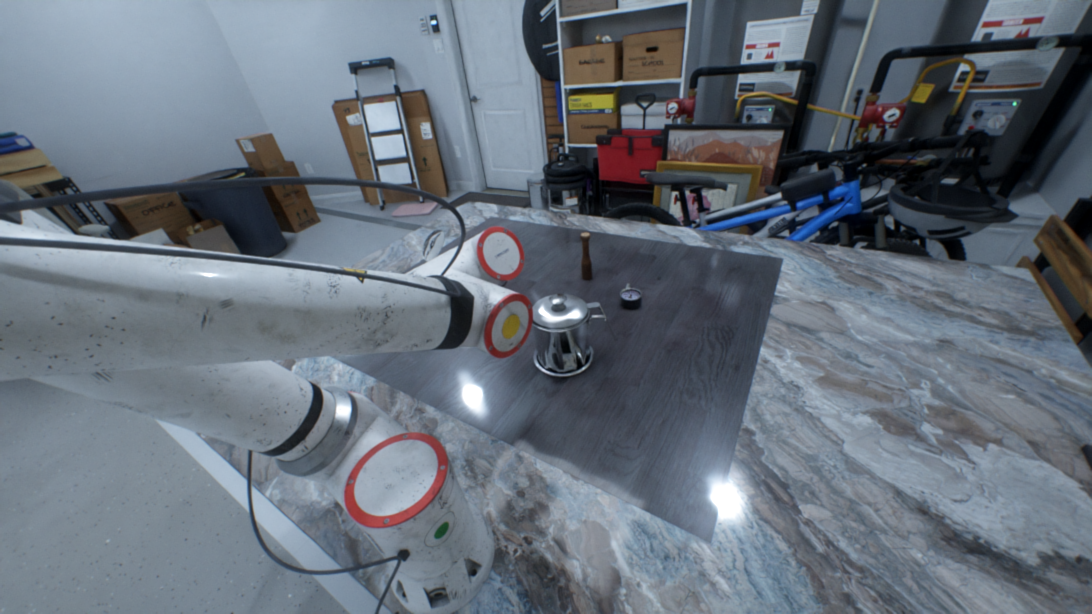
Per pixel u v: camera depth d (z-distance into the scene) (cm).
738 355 82.7
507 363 88.7
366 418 51.2
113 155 337.8
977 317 84.0
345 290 30.1
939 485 57.1
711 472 62.4
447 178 458.8
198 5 360.3
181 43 356.8
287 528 63.2
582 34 302.4
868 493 57.3
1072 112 183.9
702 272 110.5
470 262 53.0
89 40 312.7
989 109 172.3
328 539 60.7
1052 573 47.5
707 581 50.6
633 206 208.7
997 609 45.3
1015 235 185.8
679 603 49.1
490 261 54.2
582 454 67.7
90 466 181.2
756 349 83.5
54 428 204.9
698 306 97.9
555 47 294.6
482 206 175.1
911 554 50.6
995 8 163.6
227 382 36.9
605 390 78.9
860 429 65.7
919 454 61.1
